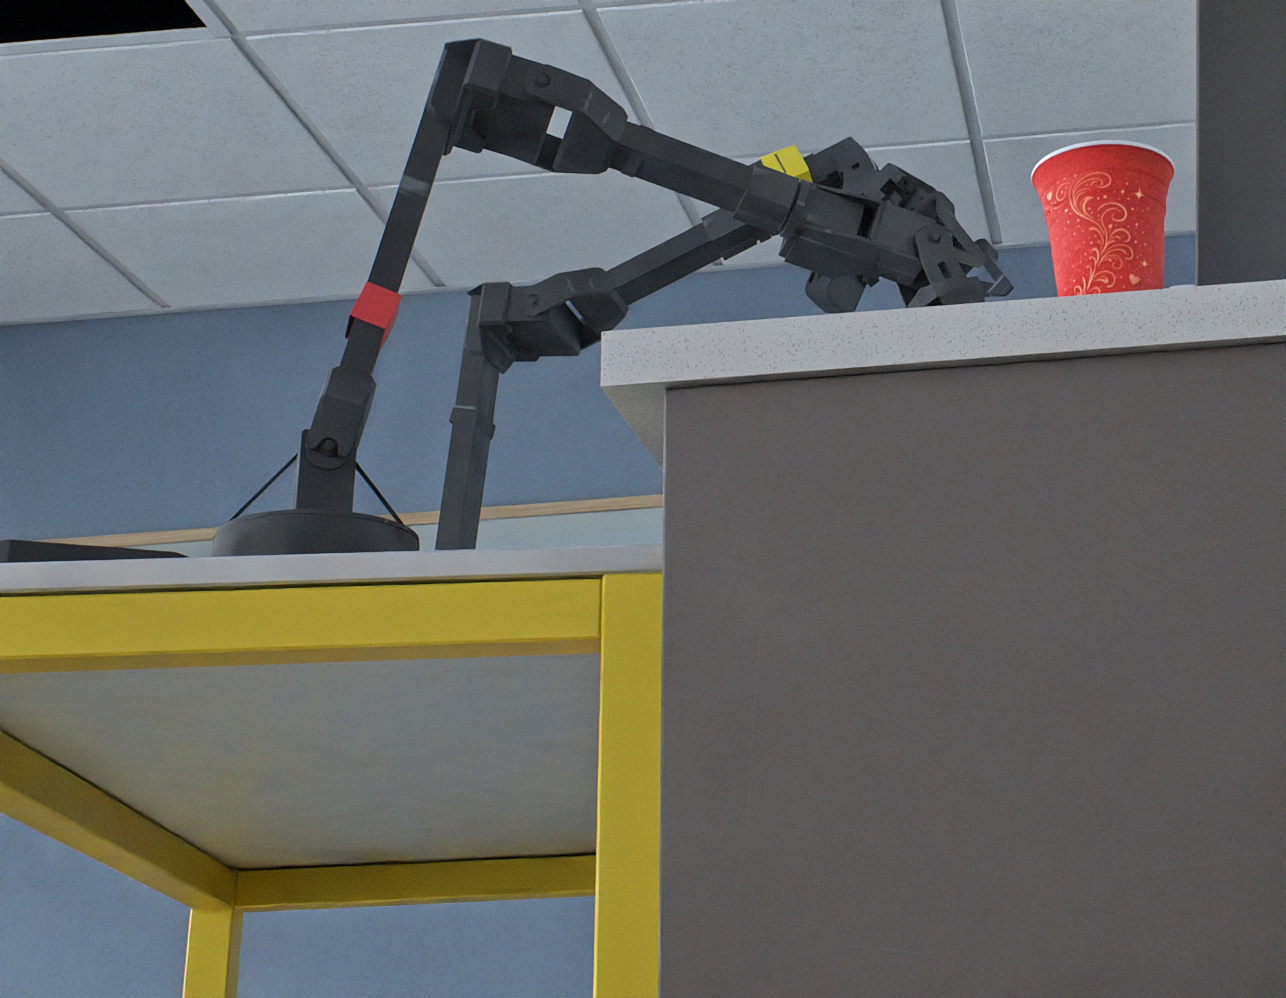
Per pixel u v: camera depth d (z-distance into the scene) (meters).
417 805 1.735
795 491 1.082
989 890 1.002
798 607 1.059
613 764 1.126
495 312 1.914
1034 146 4.353
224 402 4.754
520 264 4.727
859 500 1.078
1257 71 2.085
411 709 1.429
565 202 4.459
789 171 1.941
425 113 1.517
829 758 1.029
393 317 1.468
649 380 1.100
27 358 4.821
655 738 1.134
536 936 4.275
